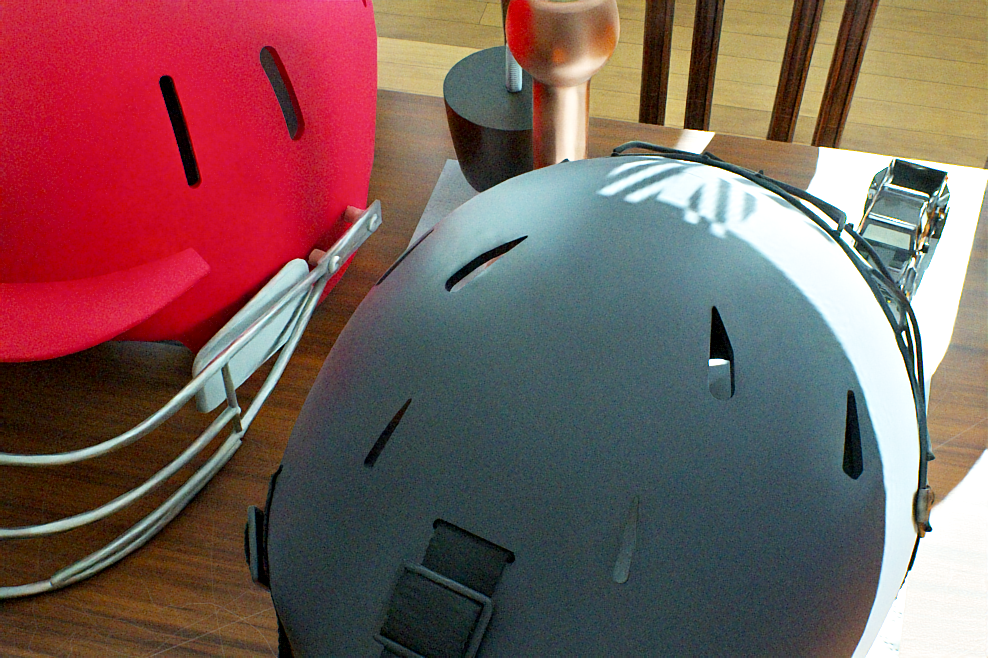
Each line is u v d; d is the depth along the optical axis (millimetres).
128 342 800
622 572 697
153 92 666
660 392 483
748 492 480
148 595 693
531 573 475
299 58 719
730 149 898
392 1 2376
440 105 929
